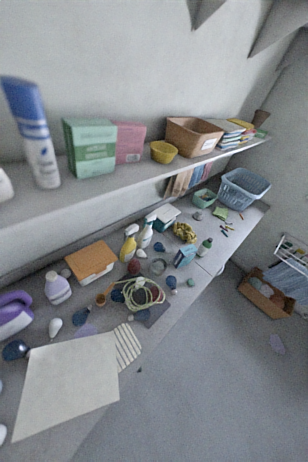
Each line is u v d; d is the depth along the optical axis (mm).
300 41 1140
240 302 1953
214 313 1798
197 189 1656
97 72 480
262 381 1487
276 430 1311
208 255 1103
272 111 1448
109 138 459
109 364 626
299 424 1366
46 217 377
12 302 557
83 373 596
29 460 474
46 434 504
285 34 824
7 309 532
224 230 1314
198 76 754
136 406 1217
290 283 1614
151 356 1426
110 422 1146
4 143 436
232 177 1710
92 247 826
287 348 1722
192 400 1302
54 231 738
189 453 1141
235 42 790
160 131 803
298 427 1353
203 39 660
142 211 1159
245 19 750
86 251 804
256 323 1823
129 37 485
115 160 574
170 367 1404
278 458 1223
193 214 1346
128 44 493
